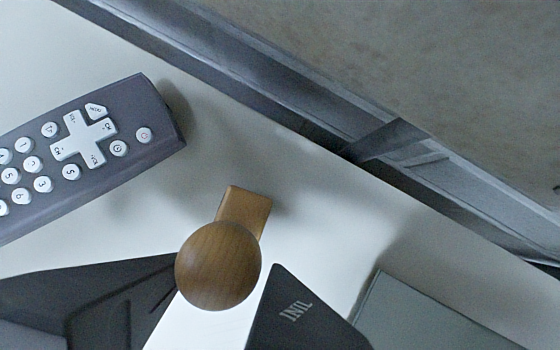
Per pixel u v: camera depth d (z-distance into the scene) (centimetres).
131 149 11.8
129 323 5.6
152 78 14.5
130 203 13.4
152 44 28.6
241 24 6.7
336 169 15.3
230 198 12.5
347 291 14.4
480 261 15.8
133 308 5.6
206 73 29.0
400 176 29.1
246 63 22.1
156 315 6.8
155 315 6.7
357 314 13.3
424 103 6.0
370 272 14.7
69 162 11.2
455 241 15.7
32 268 12.3
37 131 11.2
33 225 11.3
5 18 13.8
